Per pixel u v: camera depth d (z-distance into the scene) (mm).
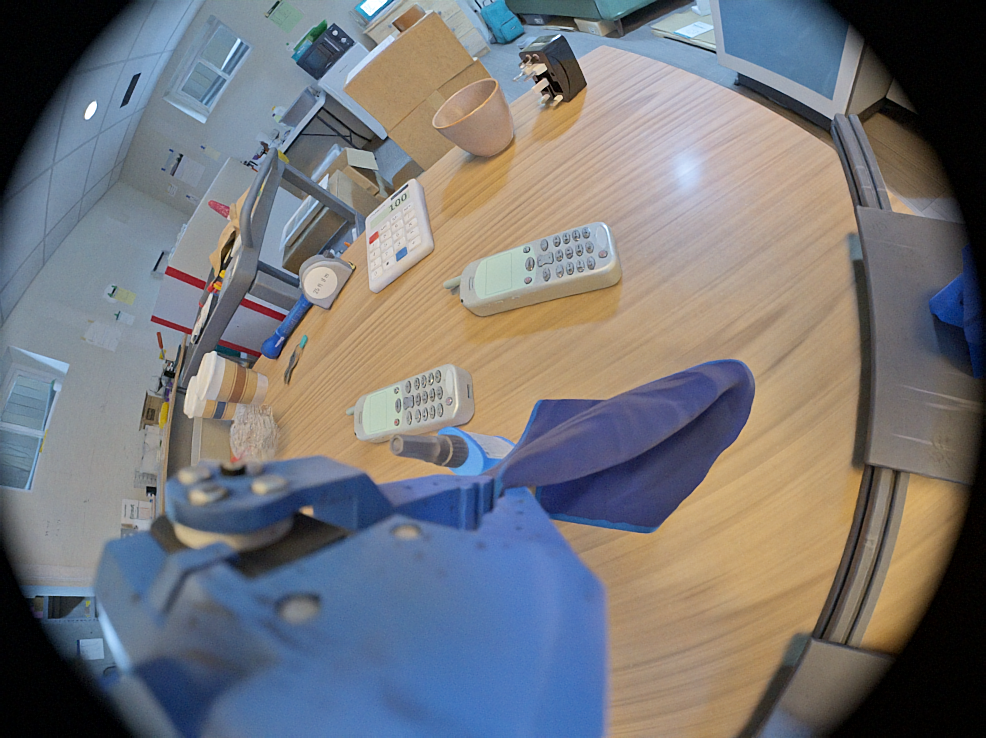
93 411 1213
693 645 126
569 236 223
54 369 1088
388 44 682
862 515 90
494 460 183
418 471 273
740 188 176
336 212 1002
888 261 91
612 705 134
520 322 256
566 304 237
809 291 139
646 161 226
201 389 419
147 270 1931
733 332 165
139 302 1785
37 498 721
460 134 297
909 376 79
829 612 84
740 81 794
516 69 1740
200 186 2381
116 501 1136
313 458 63
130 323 1662
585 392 212
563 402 205
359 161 1381
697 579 140
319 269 397
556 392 224
